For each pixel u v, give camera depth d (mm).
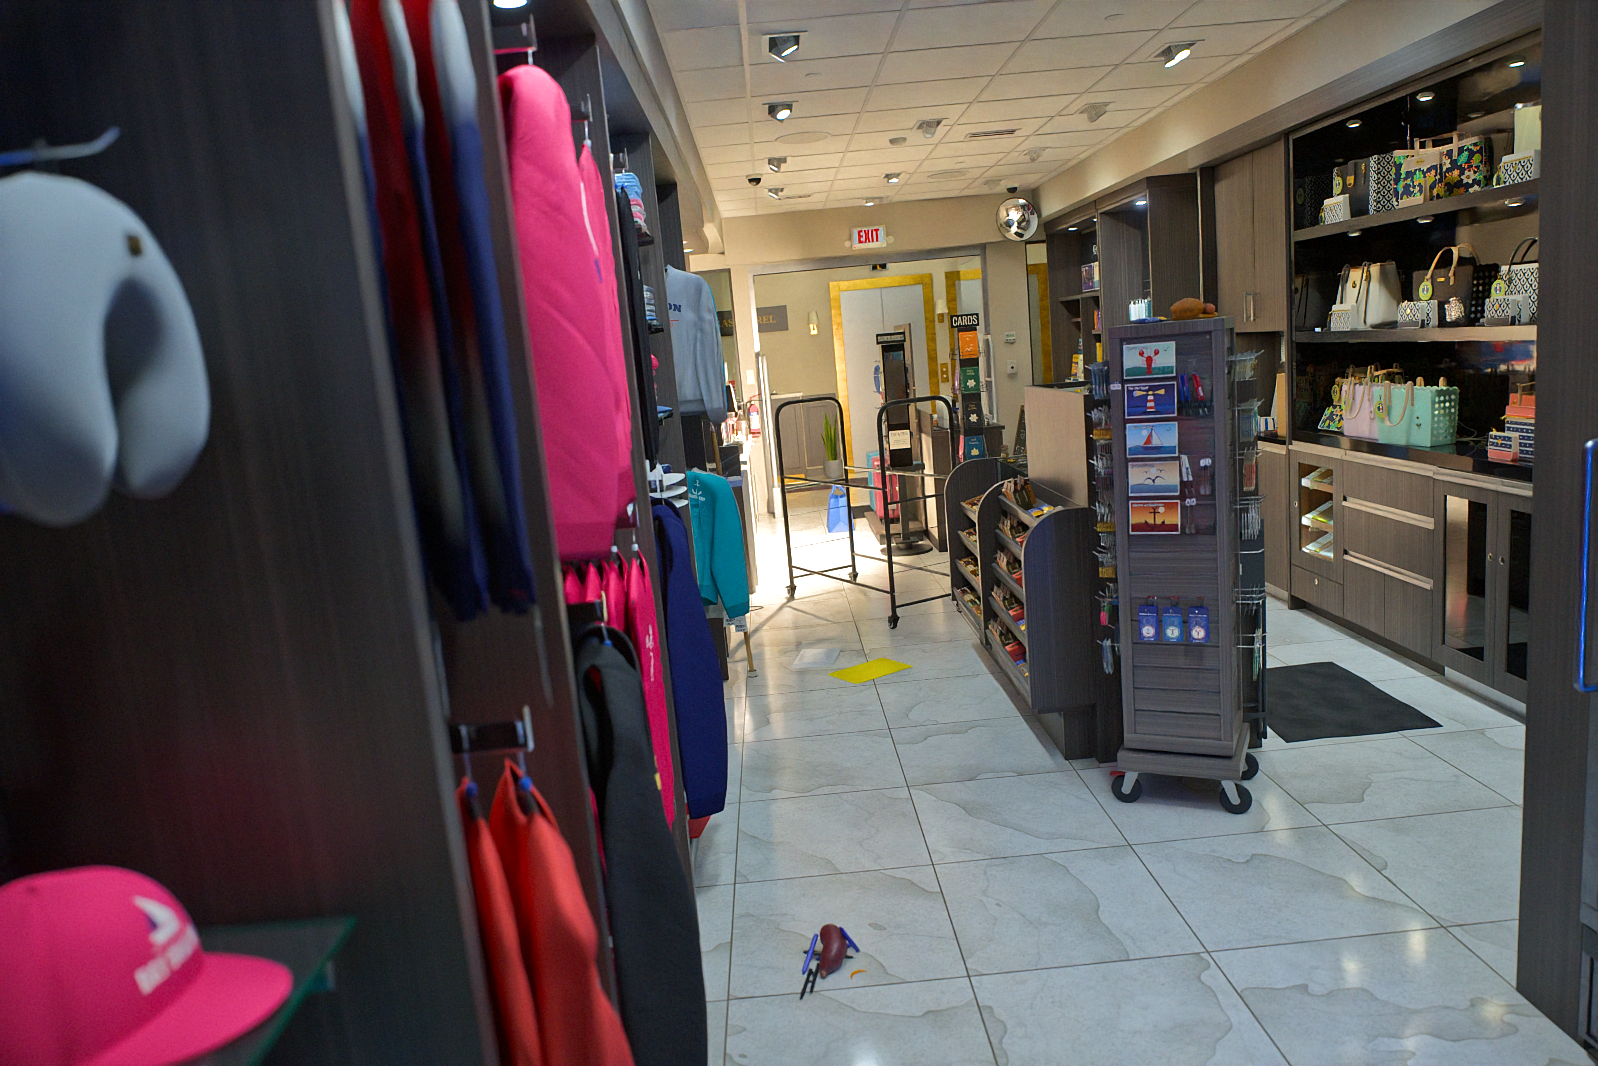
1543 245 2197
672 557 3034
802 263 10512
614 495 1752
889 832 3631
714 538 4956
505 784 1447
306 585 987
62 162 918
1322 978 2628
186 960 884
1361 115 4782
